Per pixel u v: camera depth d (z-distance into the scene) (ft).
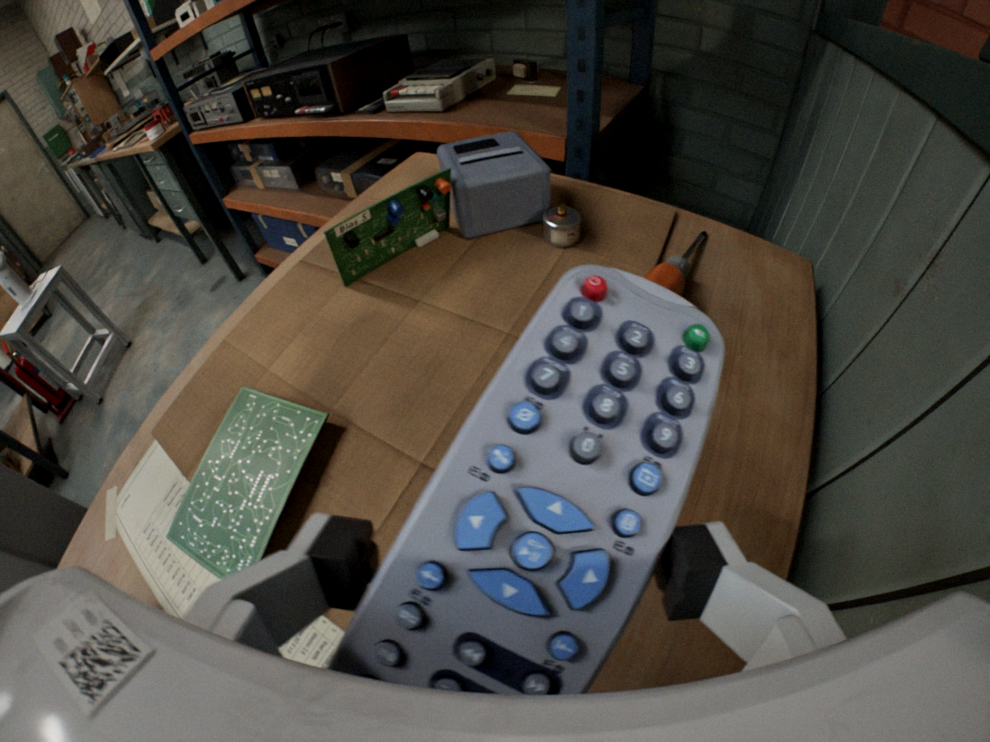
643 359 0.325
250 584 0.206
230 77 3.823
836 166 1.101
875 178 0.751
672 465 0.283
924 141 0.480
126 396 4.612
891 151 0.643
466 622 0.238
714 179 2.966
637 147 2.909
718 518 0.680
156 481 0.810
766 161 2.543
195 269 6.148
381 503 0.746
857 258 0.851
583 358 0.325
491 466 0.280
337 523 0.281
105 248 8.006
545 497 0.267
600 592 0.238
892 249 0.643
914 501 0.395
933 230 0.464
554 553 0.258
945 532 0.298
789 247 1.662
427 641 0.231
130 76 5.245
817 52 1.368
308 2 2.981
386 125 2.313
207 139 3.346
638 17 1.828
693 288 1.009
